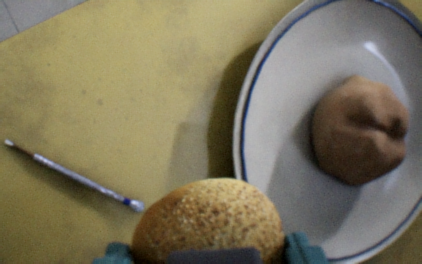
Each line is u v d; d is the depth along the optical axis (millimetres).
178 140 386
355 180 396
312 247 231
